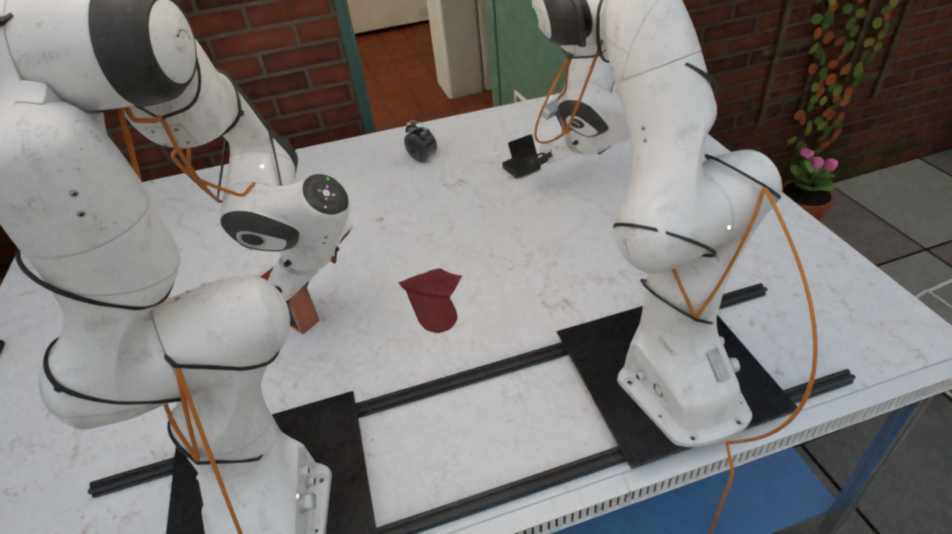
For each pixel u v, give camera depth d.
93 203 0.482
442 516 0.843
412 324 1.163
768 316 1.111
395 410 1.011
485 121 1.782
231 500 0.763
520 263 1.277
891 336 1.054
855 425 1.883
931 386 0.987
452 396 1.025
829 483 1.746
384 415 1.005
